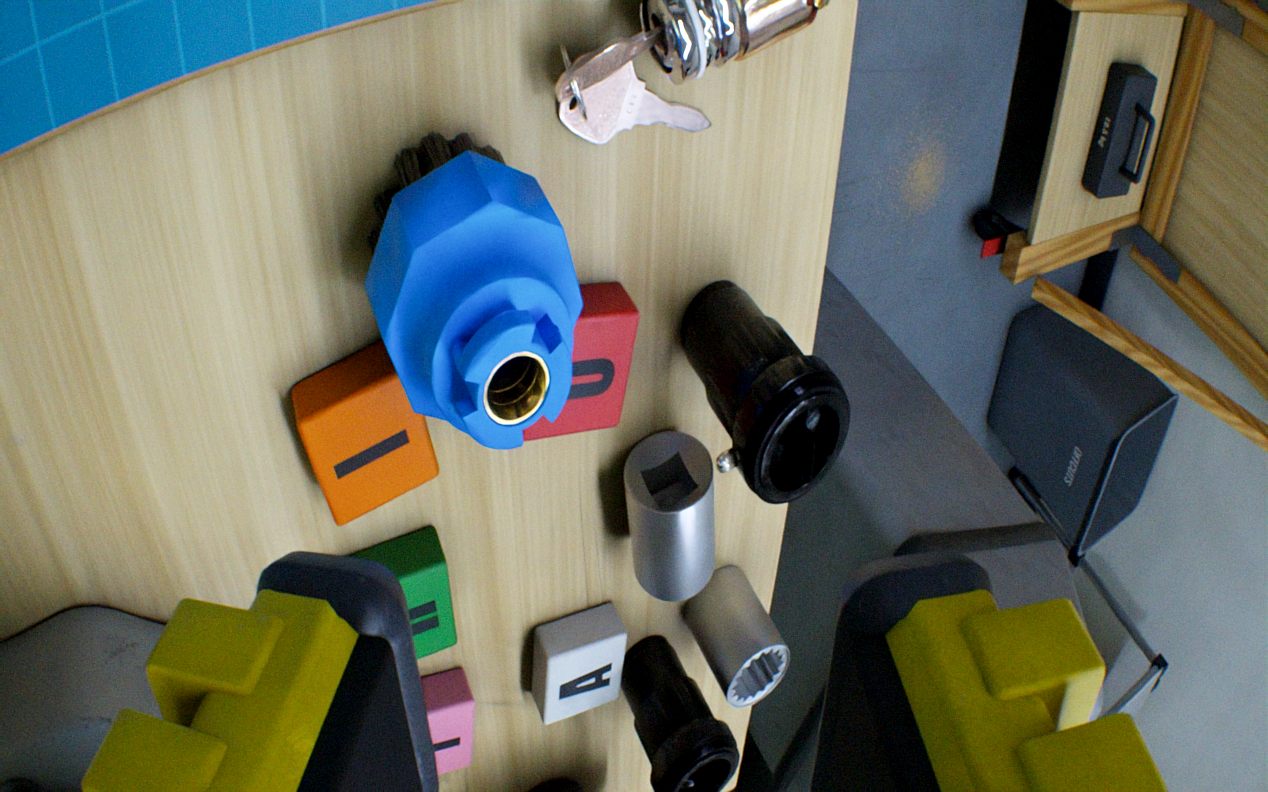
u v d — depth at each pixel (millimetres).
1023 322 1921
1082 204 1582
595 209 285
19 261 195
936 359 1869
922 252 1659
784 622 1087
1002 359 2004
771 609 1109
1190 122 1519
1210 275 1579
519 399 221
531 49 245
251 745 52
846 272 1584
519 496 336
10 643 245
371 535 310
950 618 61
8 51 157
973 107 1518
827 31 289
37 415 219
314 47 213
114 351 225
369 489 276
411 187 223
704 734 380
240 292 239
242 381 254
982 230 1644
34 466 226
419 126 241
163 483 256
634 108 270
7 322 200
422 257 209
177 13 179
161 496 258
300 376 263
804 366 284
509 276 207
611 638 380
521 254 216
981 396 2048
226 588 290
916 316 1754
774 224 325
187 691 56
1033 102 1591
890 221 1570
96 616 258
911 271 1673
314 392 259
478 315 208
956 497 1061
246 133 216
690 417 358
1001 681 55
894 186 1528
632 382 333
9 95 162
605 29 252
